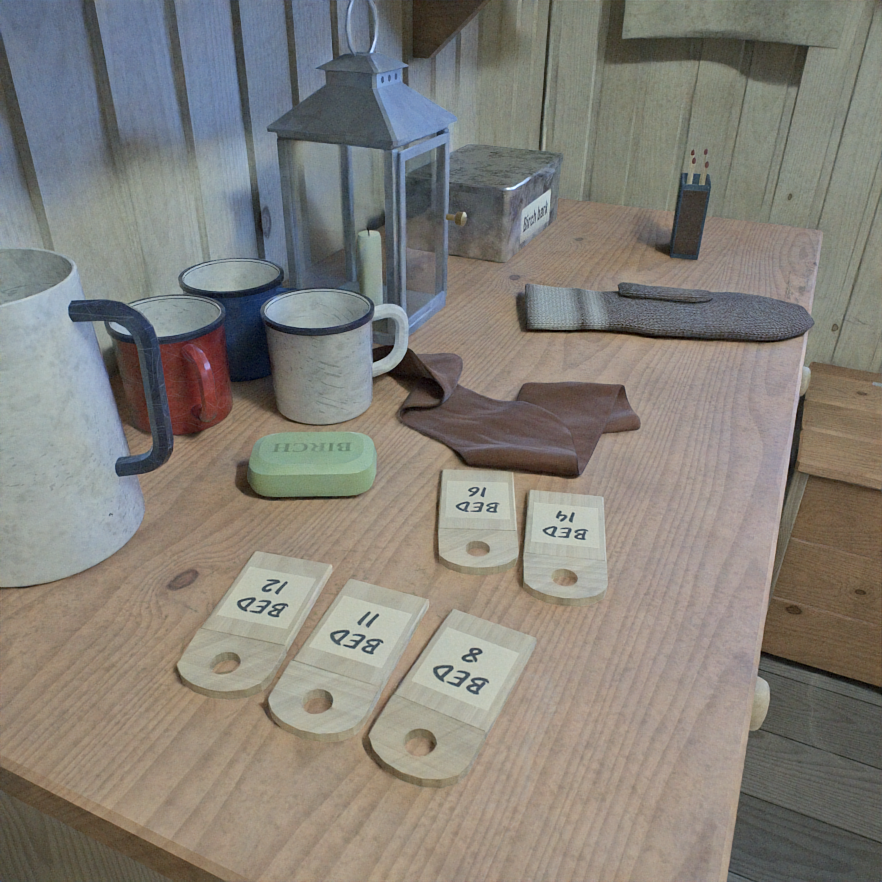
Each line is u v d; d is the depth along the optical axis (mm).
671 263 923
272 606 426
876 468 1234
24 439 407
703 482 542
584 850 319
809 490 1287
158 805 334
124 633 417
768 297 806
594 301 783
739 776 350
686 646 413
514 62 1354
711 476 548
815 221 1454
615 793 341
